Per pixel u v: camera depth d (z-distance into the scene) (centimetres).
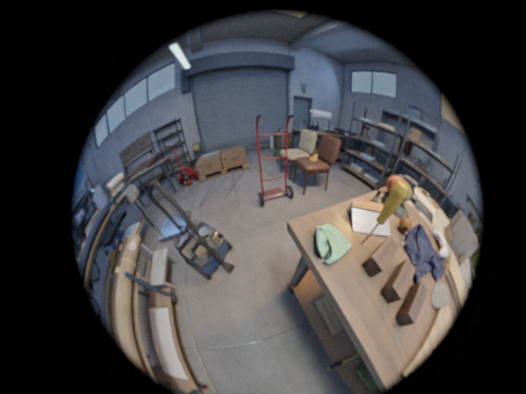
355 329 13.1
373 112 241.4
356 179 234.3
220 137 310.6
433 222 29.8
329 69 206.5
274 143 399.3
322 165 156.6
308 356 47.6
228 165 238.2
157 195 210.7
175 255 107.8
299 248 30.1
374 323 12.7
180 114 198.7
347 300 17.9
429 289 11.4
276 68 182.5
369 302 16.4
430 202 44.2
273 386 25.9
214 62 104.9
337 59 156.6
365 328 12.6
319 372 34.0
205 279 93.6
